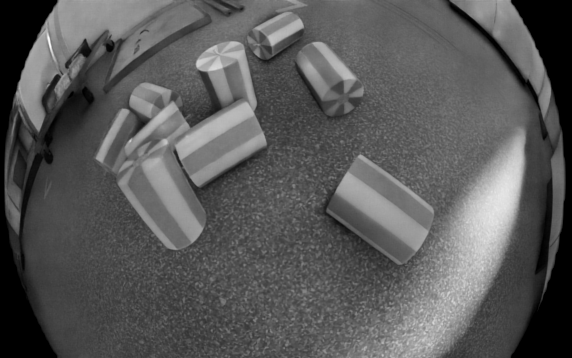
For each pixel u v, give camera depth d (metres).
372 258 0.220
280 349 0.185
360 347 0.177
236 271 0.227
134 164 0.173
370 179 0.186
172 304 0.211
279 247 0.236
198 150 0.222
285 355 0.182
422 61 0.370
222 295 0.216
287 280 0.220
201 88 0.365
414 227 0.164
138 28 0.706
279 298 0.212
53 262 0.222
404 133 0.287
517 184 0.218
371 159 0.273
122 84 0.446
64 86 0.333
